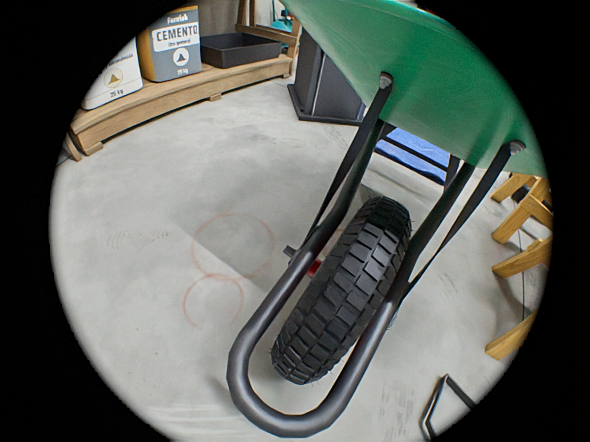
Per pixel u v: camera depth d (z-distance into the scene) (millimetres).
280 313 546
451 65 189
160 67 909
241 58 1224
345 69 340
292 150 998
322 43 289
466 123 291
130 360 418
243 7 1487
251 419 255
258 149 961
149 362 425
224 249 631
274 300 332
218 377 436
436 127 372
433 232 409
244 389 272
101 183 704
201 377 430
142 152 836
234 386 272
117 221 624
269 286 585
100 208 641
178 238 627
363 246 259
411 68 237
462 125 305
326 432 401
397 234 270
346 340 237
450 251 771
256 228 695
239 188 793
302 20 252
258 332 311
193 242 628
